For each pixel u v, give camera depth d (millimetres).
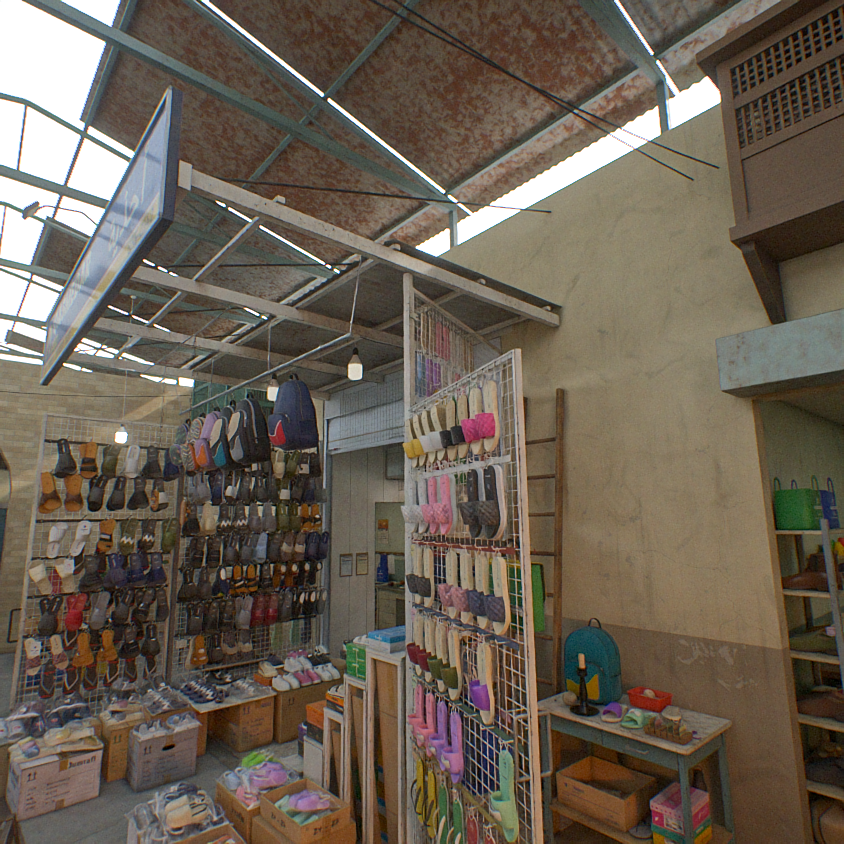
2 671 6822
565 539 3778
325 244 6150
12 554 7961
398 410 5424
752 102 2767
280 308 3731
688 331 3288
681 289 3348
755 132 2739
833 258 2770
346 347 4836
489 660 1917
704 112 3357
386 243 3029
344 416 6196
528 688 1737
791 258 2910
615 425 3585
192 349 9292
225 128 4760
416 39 3733
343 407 6145
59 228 6457
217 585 5176
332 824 2681
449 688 2187
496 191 4969
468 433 2071
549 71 3804
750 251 2720
